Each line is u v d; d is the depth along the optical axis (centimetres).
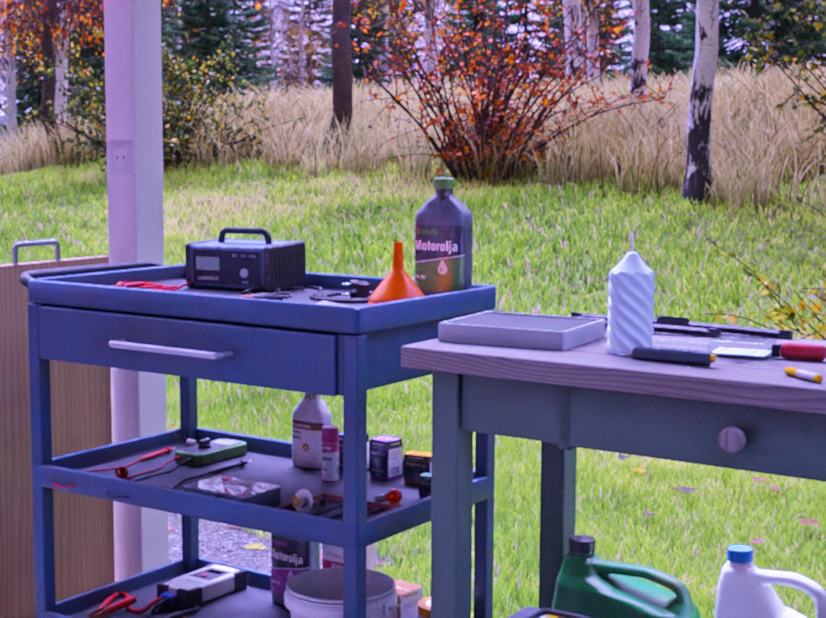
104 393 320.5
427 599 273.6
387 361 242.4
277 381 239.2
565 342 218.4
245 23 3399.9
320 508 252.7
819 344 226.4
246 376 242.9
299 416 286.4
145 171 317.8
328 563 283.6
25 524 302.8
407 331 246.9
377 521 238.0
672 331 236.2
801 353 208.3
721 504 431.4
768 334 233.0
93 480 267.5
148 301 255.0
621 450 205.4
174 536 403.2
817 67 929.5
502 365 212.3
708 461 198.0
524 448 506.9
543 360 208.5
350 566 234.8
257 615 286.7
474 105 1202.9
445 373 221.1
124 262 302.9
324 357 233.0
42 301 270.8
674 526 412.5
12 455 298.4
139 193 316.8
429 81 1171.1
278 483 274.3
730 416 195.5
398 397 581.5
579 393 208.4
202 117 1356.6
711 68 1011.0
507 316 239.6
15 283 296.0
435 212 261.9
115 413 325.9
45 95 1549.7
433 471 224.1
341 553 281.6
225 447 294.3
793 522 411.0
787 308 577.5
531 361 209.4
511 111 1181.6
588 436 208.2
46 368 274.8
